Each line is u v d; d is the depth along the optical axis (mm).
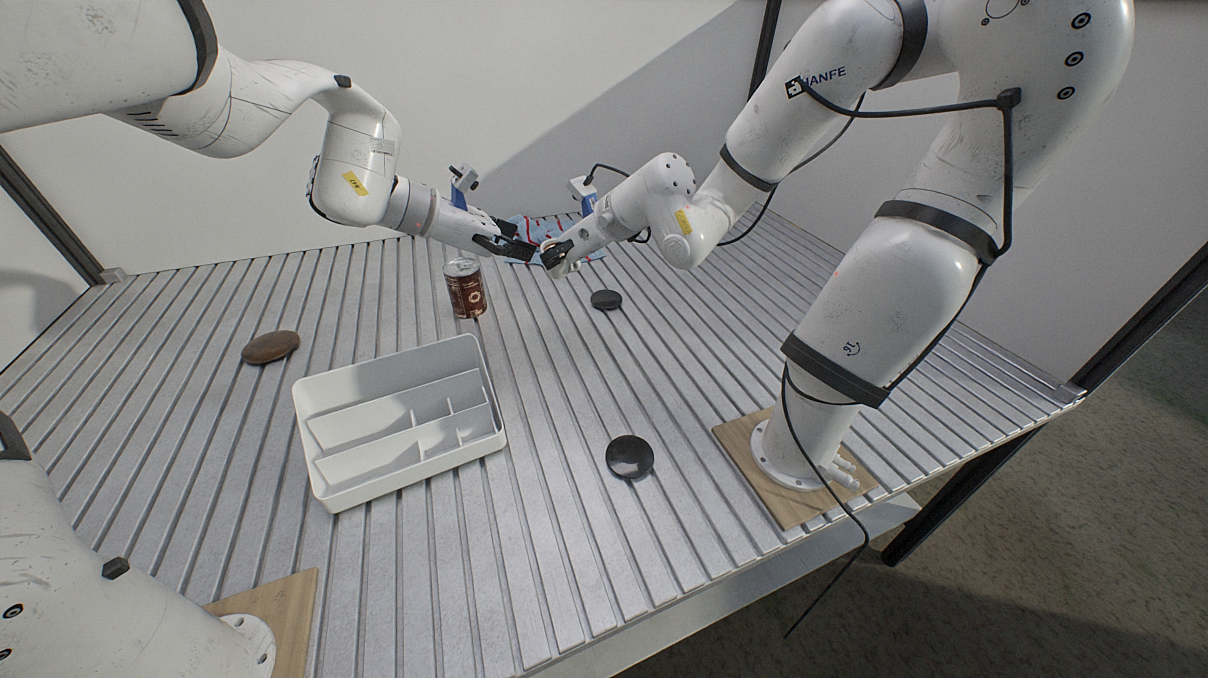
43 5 178
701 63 1251
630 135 1296
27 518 264
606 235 630
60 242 915
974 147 324
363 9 903
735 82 1327
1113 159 679
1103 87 269
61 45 185
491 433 668
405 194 557
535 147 1207
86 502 573
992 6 270
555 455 646
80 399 712
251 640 439
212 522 554
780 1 1204
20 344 800
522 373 784
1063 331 782
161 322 879
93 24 193
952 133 338
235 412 697
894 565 1195
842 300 370
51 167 861
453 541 541
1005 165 293
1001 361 842
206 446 651
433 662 444
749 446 656
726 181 578
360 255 1119
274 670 428
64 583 262
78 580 271
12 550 246
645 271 1087
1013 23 266
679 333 889
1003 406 747
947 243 320
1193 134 603
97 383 741
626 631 887
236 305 931
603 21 1089
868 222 1101
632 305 966
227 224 1032
